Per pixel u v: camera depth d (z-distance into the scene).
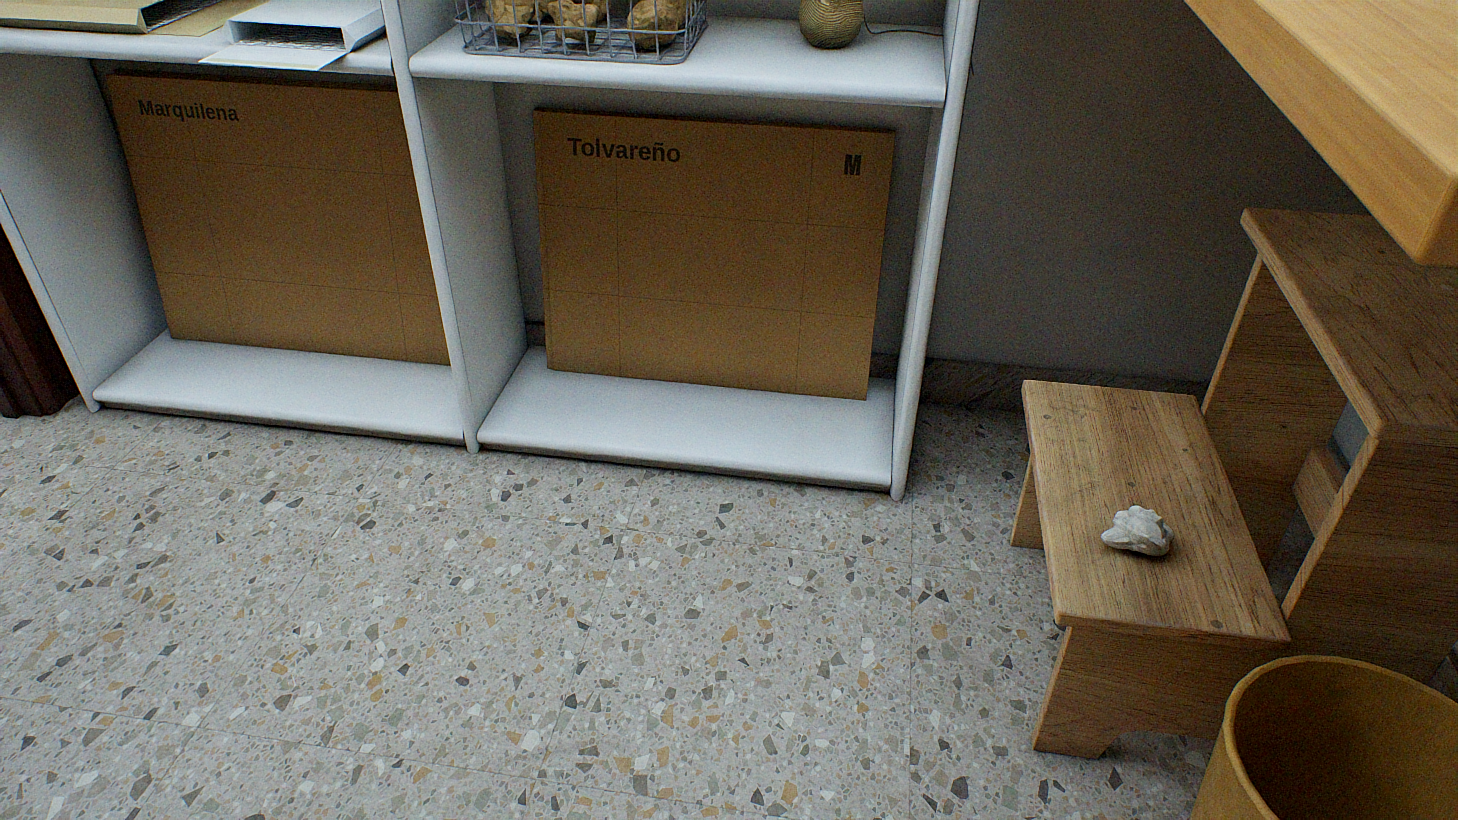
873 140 1.374
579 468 1.480
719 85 1.110
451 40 1.214
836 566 1.315
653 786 1.048
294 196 1.538
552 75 1.135
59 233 1.476
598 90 1.417
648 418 1.517
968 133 1.366
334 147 1.490
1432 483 0.802
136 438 1.535
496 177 1.463
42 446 1.518
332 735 1.098
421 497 1.425
